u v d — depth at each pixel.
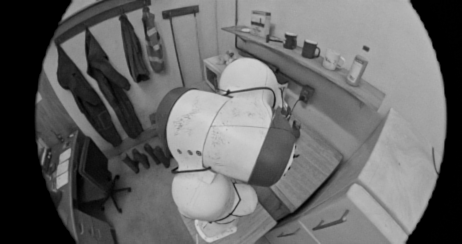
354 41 0.628
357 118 0.795
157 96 1.839
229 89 0.214
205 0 1.423
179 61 1.741
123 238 1.095
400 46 0.424
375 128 0.636
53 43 0.621
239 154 0.170
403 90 0.492
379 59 0.552
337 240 0.360
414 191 0.243
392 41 0.450
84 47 0.929
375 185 0.286
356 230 0.280
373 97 0.555
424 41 0.295
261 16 0.946
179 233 1.269
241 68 0.229
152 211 1.398
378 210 0.241
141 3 1.052
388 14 0.399
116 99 1.451
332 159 0.941
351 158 0.728
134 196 1.487
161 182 1.667
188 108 0.189
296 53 0.835
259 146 0.169
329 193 0.487
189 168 0.207
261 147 0.168
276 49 0.871
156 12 1.217
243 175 0.180
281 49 0.866
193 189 0.191
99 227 0.879
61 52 0.709
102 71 1.080
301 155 0.971
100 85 1.203
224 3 1.390
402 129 0.427
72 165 0.922
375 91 0.596
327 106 0.965
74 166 0.967
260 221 0.666
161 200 1.507
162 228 1.280
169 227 1.300
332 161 0.930
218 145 0.173
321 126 1.076
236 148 0.170
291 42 0.837
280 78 1.051
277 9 0.939
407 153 0.343
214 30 1.744
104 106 1.397
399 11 0.340
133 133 1.805
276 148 0.167
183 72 1.868
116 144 1.702
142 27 1.229
